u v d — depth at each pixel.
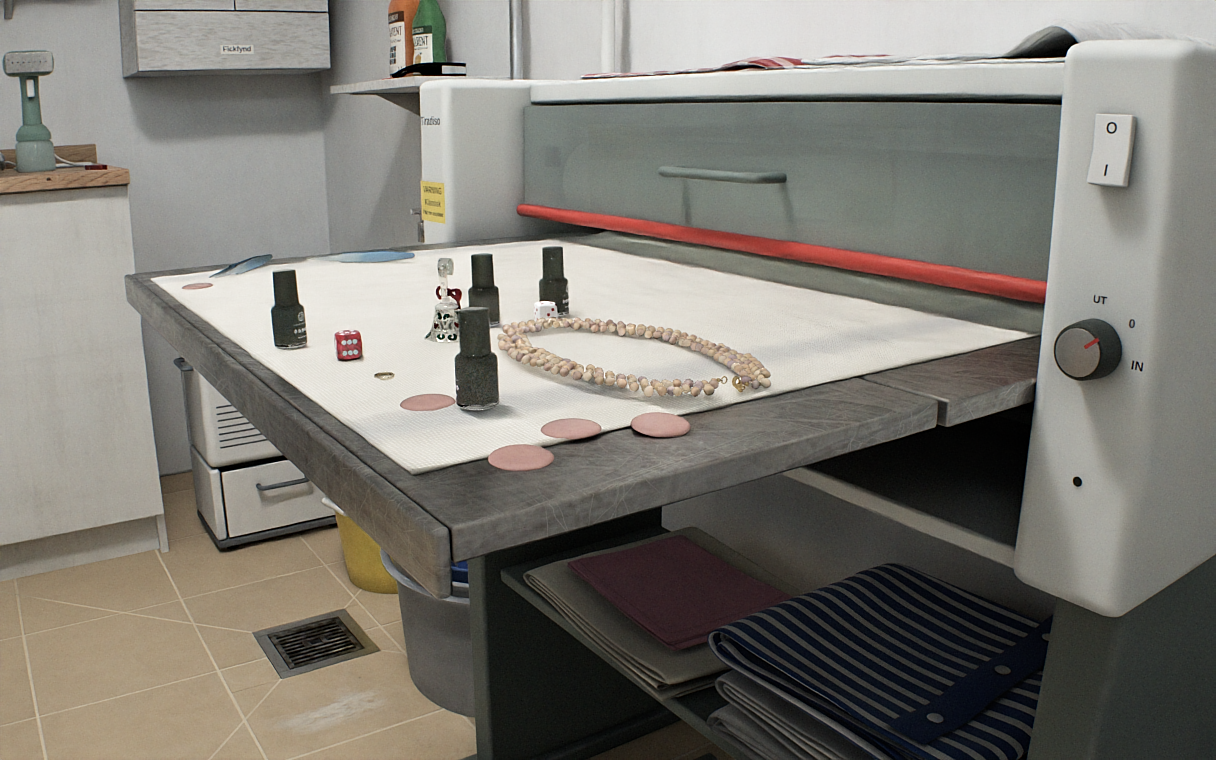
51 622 1.918
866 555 1.282
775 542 1.432
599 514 0.408
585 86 1.120
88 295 2.035
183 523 2.434
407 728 1.608
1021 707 0.807
